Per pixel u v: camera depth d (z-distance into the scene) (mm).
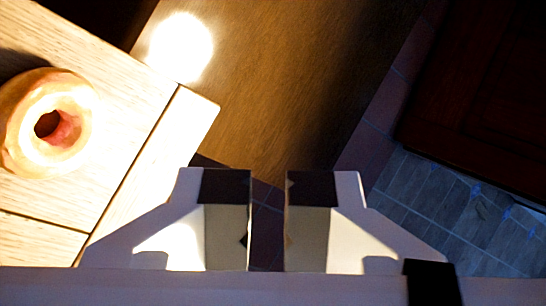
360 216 128
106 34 1314
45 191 635
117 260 112
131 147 684
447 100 2346
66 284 95
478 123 2277
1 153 553
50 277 96
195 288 95
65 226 668
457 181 2943
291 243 136
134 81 656
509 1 2258
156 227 122
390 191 2590
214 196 133
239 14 1145
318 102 1375
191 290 94
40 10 566
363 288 96
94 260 112
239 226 134
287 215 132
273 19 1203
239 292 94
